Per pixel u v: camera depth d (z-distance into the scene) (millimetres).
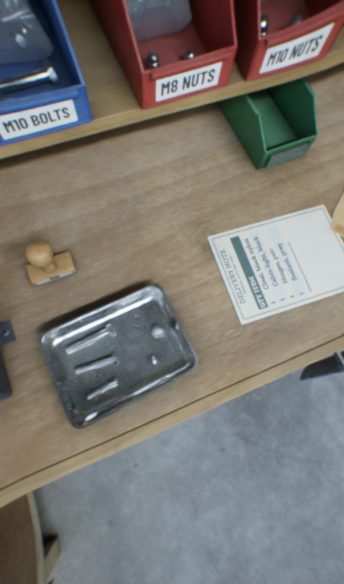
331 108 593
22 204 487
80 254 472
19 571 882
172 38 364
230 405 1258
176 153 536
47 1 293
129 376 427
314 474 1212
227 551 1121
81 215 490
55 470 391
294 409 1274
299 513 1172
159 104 340
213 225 504
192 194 517
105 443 404
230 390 435
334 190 542
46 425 404
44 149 517
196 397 429
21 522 926
